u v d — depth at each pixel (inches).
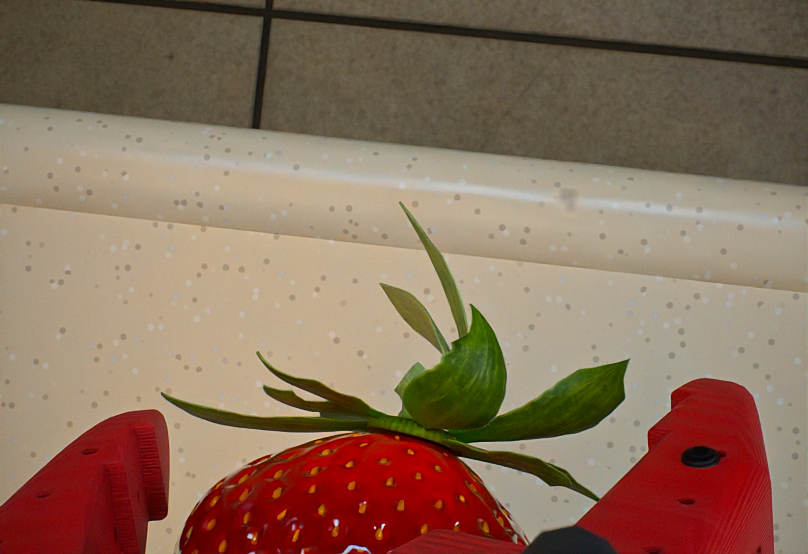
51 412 13.34
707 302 12.71
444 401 9.75
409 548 7.66
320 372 13.07
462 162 12.92
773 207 12.58
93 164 13.19
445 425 9.85
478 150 47.97
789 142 46.90
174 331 13.22
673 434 9.31
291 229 13.07
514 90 47.85
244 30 48.82
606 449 12.80
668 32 47.32
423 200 12.87
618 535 8.57
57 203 13.30
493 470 12.91
